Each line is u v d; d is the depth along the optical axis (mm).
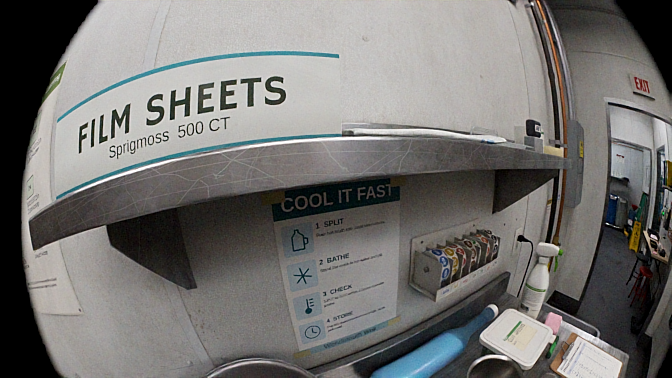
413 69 448
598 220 1338
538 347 430
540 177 534
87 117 80
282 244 410
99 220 84
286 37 317
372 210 481
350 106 408
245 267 387
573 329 532
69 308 163
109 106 95
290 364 362
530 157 301
